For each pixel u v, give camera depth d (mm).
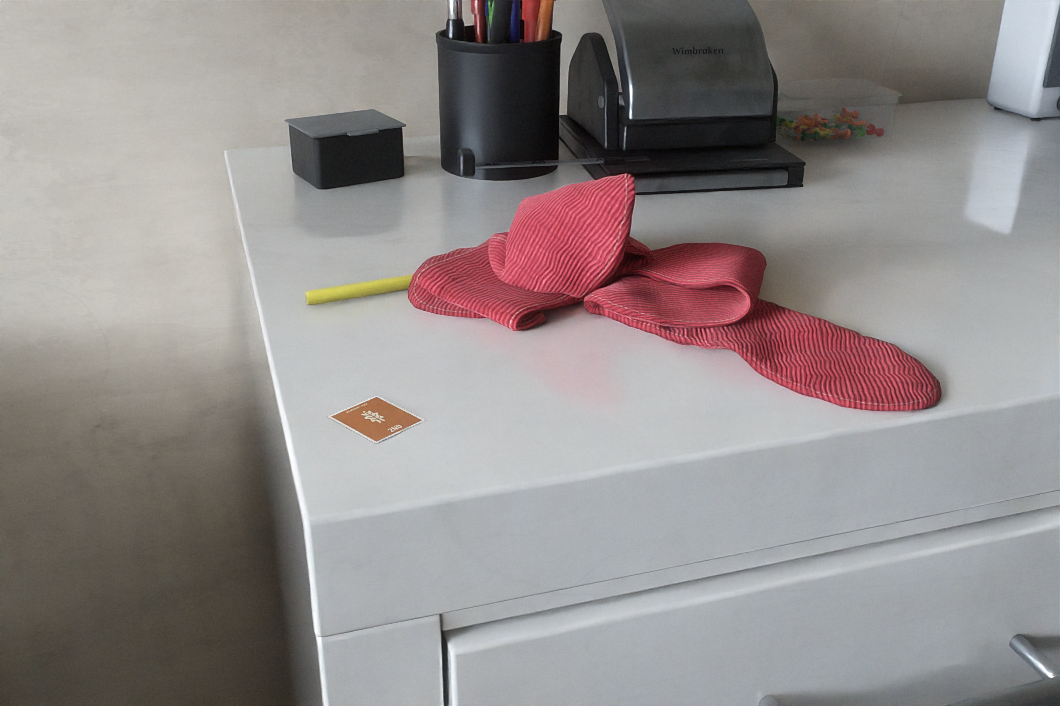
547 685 403
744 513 403
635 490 382
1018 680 495
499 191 677
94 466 858
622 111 722
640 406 417
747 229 613
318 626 364
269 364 452
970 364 454
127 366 832
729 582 419
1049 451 442
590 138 735
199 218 802
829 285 535
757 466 395
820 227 618
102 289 801
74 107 743
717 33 686
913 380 431
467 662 385
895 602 445
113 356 825
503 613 390
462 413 411
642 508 386
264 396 579
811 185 695
